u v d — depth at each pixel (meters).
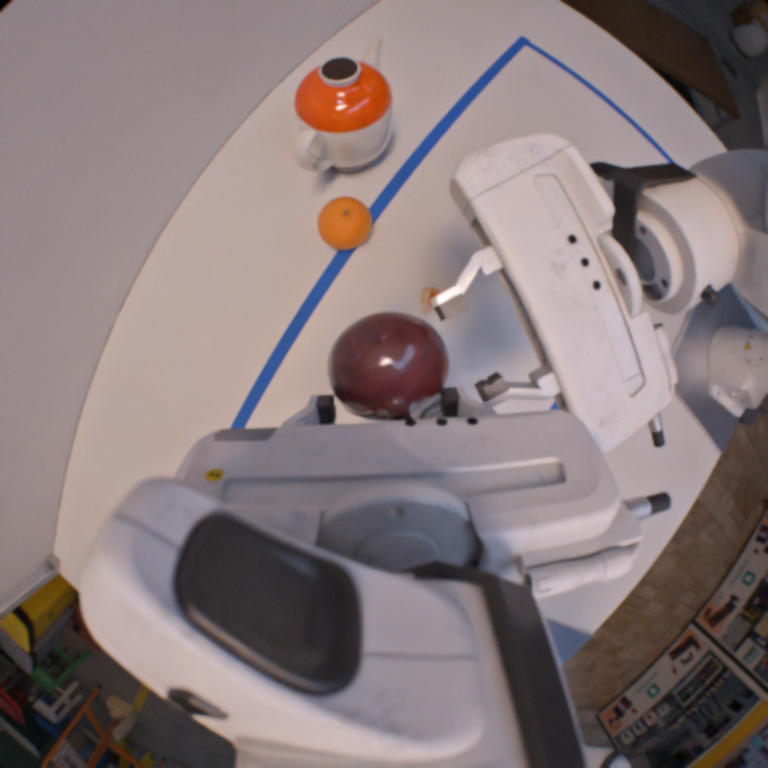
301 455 0.143
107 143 0.247
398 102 0.439
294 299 0.475
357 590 0.051
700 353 0.495
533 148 0.145
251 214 0.455
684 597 1.492
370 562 0.116
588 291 0.165
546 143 0.141
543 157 0.147
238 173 0.445
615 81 0.433
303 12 0.315
